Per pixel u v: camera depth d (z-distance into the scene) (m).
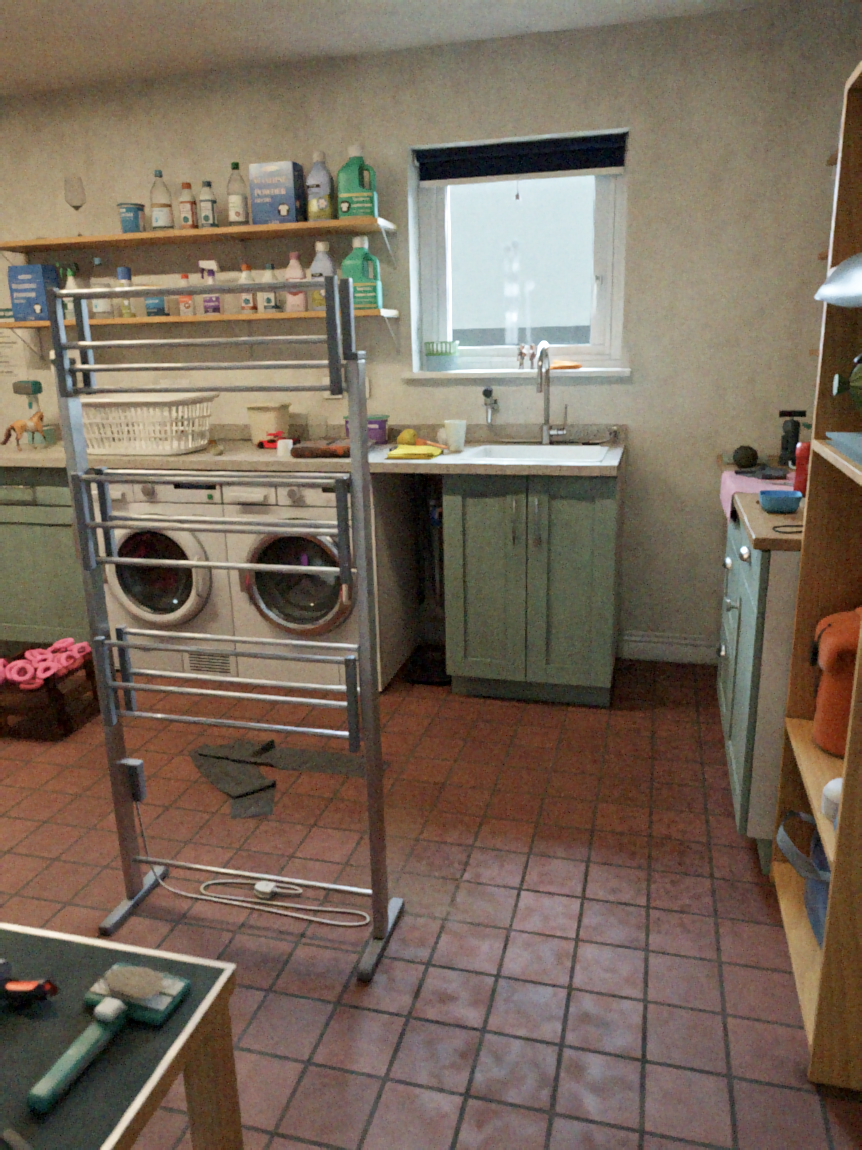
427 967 1.829
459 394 3.450
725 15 2.876
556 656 3.027
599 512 2.847
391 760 2.738
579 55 3.019
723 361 3.163
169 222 3.429
